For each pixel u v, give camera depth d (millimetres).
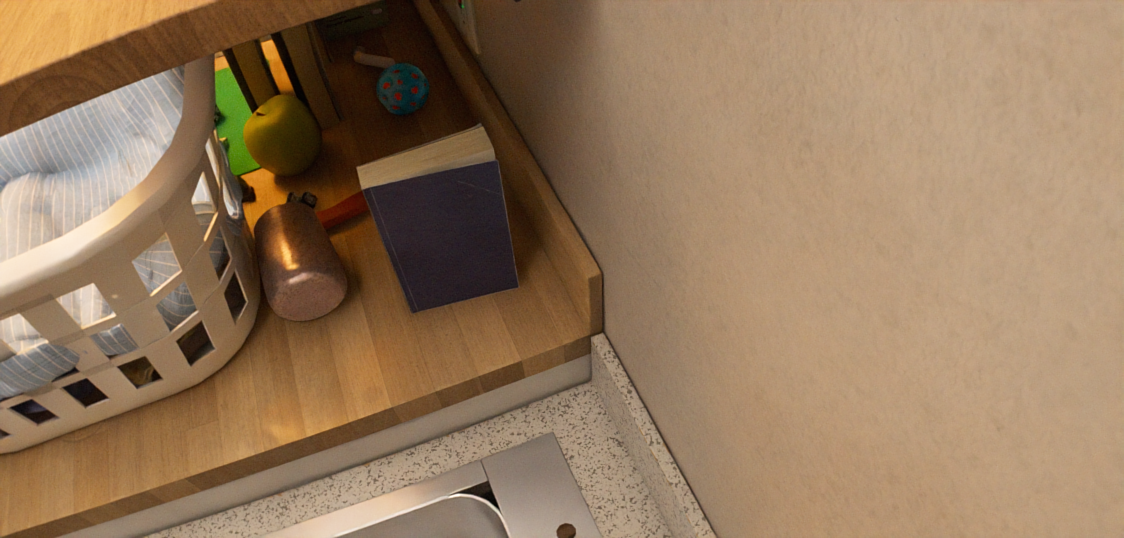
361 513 595
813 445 293
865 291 220
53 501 513
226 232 552
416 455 636
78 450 548
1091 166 120
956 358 183
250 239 664
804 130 223
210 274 522
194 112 448
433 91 869
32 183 557
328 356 610
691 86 292
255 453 547
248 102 796
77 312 497
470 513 640
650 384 530
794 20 205
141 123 596
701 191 322
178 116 576
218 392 588
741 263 307
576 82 445
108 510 523
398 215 532
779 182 251
